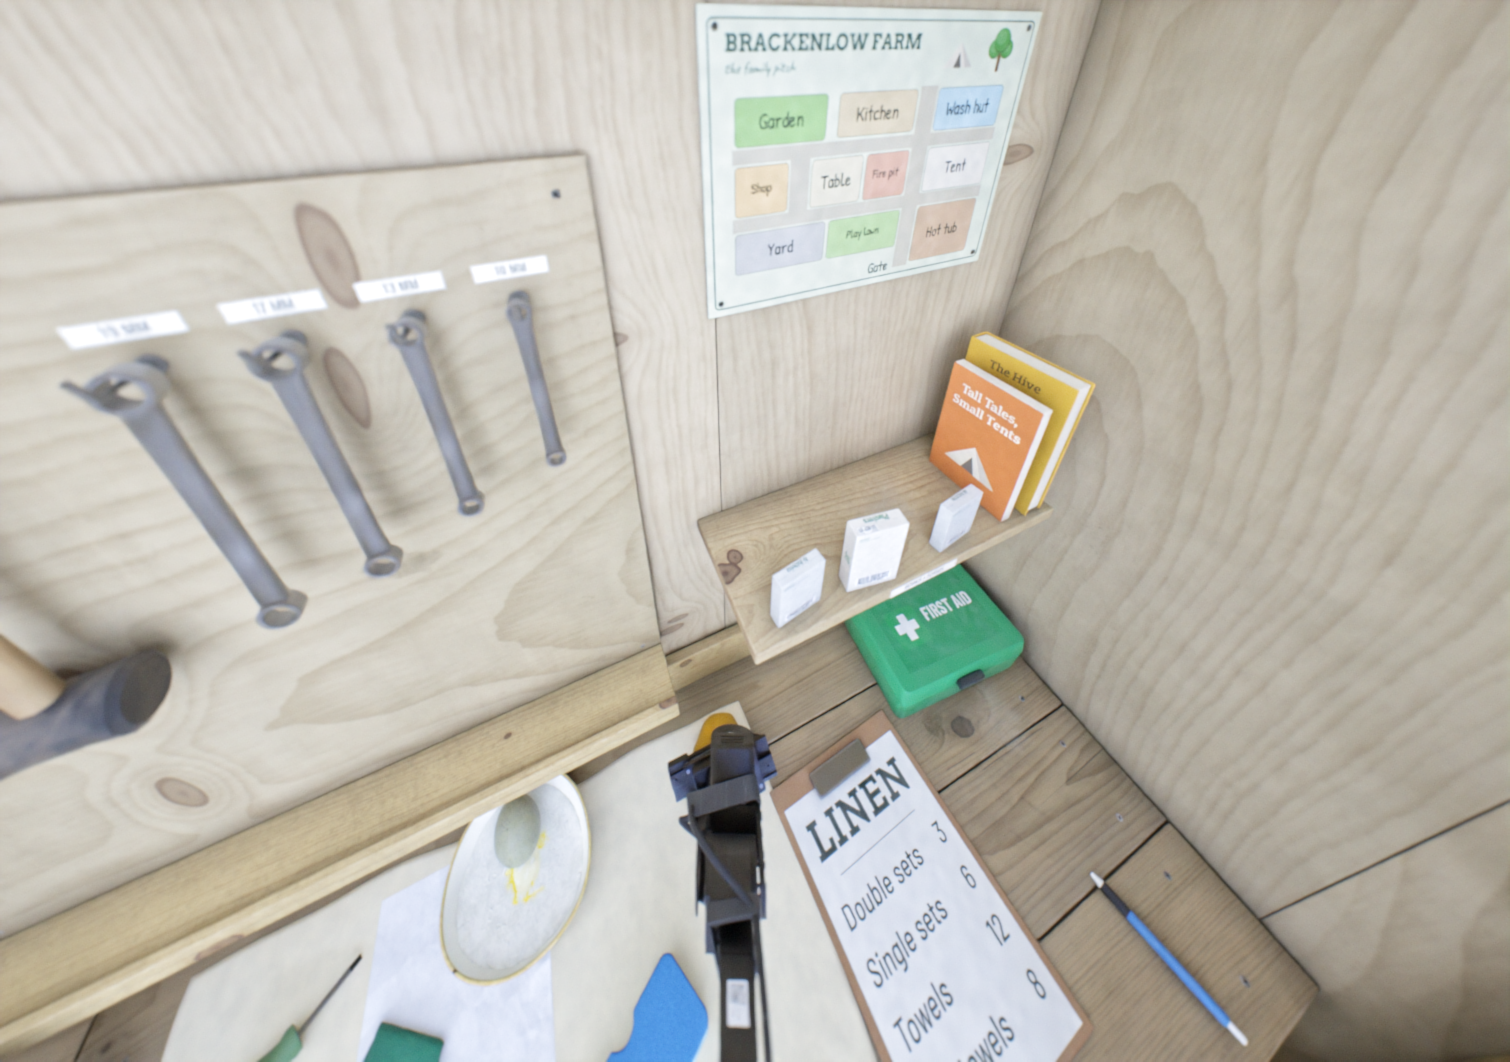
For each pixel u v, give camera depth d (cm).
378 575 41.3
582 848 60.8
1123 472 60.4
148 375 30.3
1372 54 36.8
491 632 56.9
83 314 29.9
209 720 46.8
